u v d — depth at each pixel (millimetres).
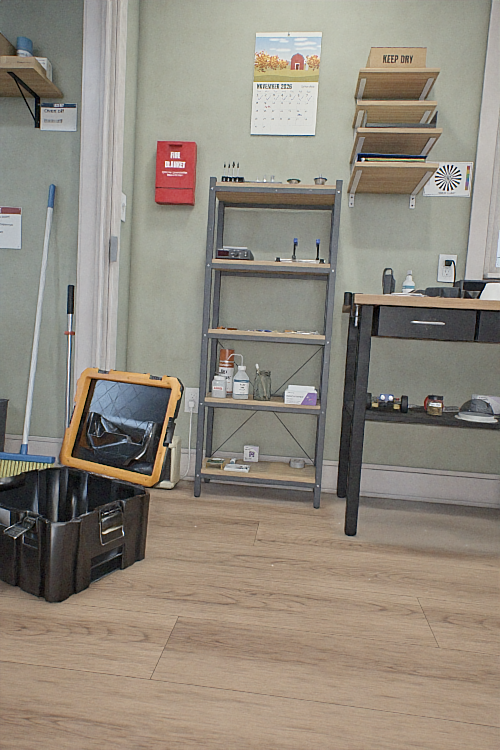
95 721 875
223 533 1728
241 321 2275
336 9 2140
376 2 2121
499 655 1133
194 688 968
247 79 2199
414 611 1296
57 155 2313
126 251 2248
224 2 2187
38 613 1189
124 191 2179
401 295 1751
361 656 1096
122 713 896
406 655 1110
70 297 2143
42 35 2282
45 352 2386
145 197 2283
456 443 2211
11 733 841
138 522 1463
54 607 1218
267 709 925
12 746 816
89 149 2032
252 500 2097
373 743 863
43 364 2391
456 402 2199
